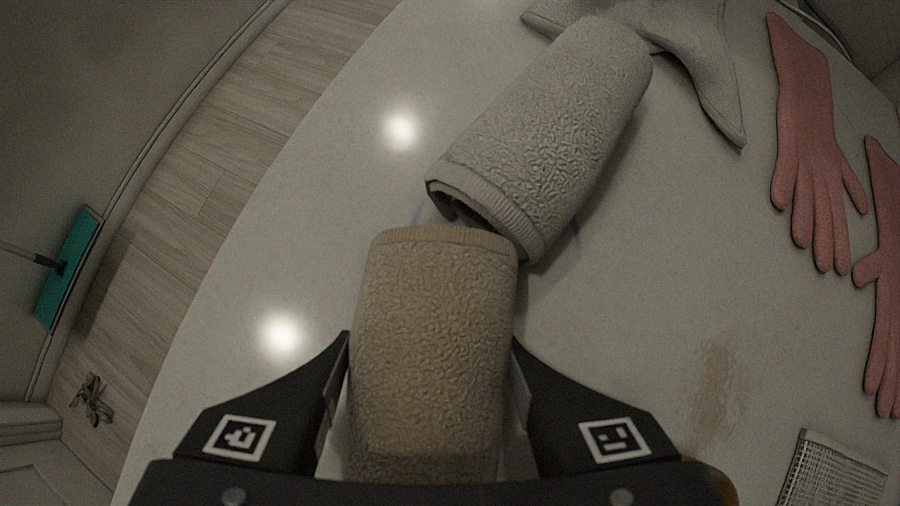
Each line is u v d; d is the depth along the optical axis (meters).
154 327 1.029
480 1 0.270
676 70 0.266
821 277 0.226
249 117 1.242
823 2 0.346
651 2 0.266
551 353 0.202
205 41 1.117
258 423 0.106
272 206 0.215
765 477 0.183
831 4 0.339
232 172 1.183
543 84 0.179
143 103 0.995
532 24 0.260
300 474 0.096
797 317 0.215
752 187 0.241
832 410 0.196
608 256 0.219
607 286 0.214
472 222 0.207
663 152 0.242
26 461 0.664
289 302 0.202
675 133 0.247
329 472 0.179
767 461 0.186
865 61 0.364
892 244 0.229
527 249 0.180
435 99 0.240
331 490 0.077
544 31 0.260
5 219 0.641
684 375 0.201
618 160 0.237
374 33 0.255
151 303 1.048
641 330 0.208
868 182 0.262
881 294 0.218
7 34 0.464
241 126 1.231
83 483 0.784
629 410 0.116
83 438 0.894
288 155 0.225
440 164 0.183
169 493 0.067
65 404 0.917
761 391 0.200
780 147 0.247
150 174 1.160
